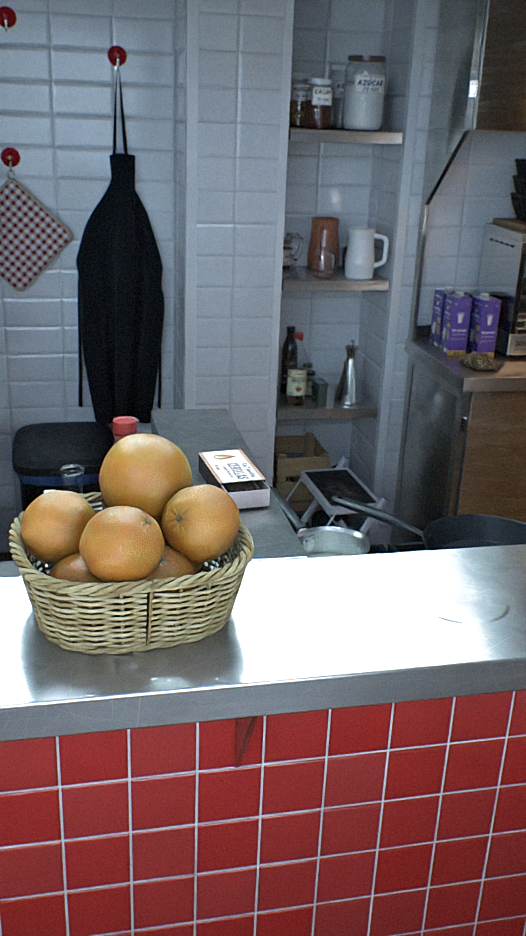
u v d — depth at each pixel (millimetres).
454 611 987
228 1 2689
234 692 849
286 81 2802
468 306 2934
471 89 2644
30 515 909
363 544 1626
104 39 2959
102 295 3236
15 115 2988
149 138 3098
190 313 3007
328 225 3189
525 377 2783
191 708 846
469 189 3065
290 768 1035
